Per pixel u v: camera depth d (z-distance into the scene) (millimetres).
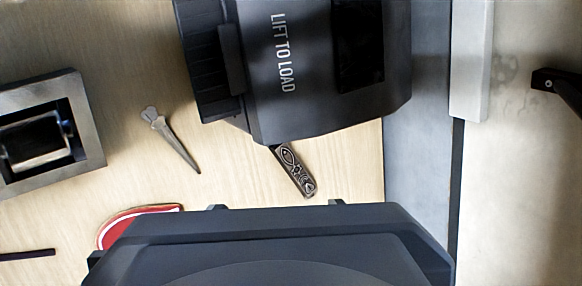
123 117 436
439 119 573
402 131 640
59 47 376
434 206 646
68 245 448
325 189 631
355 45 401
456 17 474
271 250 127
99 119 423
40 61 371
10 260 410
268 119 405
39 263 435
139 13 408
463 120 542
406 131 633
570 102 361
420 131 610
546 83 412
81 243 456
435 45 532
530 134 475
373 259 121
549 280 529
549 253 514
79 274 466
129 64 420
